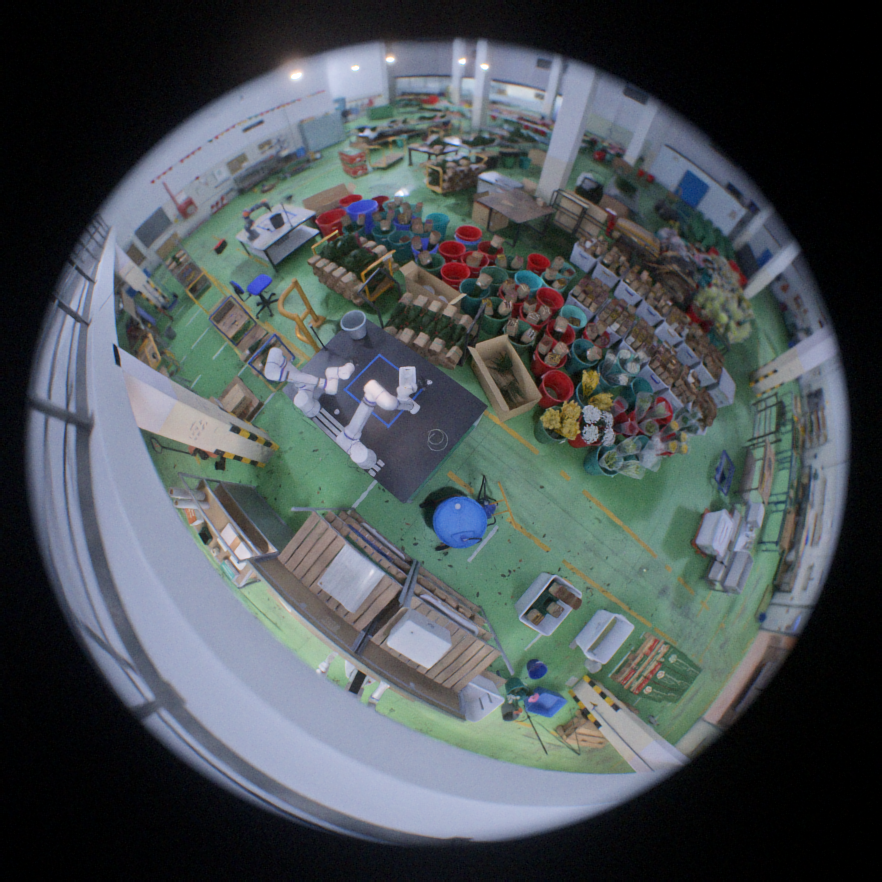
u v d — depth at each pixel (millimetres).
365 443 2870
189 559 754
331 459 3734
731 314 4003
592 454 3484
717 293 3930
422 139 6406
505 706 2828
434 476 3700
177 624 488
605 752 2352
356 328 2864
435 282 3947
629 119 5590
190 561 751
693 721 2142
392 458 2840
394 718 2844
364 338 3137
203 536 2300
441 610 2405
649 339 3518
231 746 359
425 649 1765
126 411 928
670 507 3587
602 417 3326
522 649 3160
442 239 4669
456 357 3524
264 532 2786
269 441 3517
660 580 3318
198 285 4353
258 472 3677
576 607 2707
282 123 4157
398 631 1798
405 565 2925
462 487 3672
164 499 864
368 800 335
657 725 2189
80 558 471
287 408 3890
